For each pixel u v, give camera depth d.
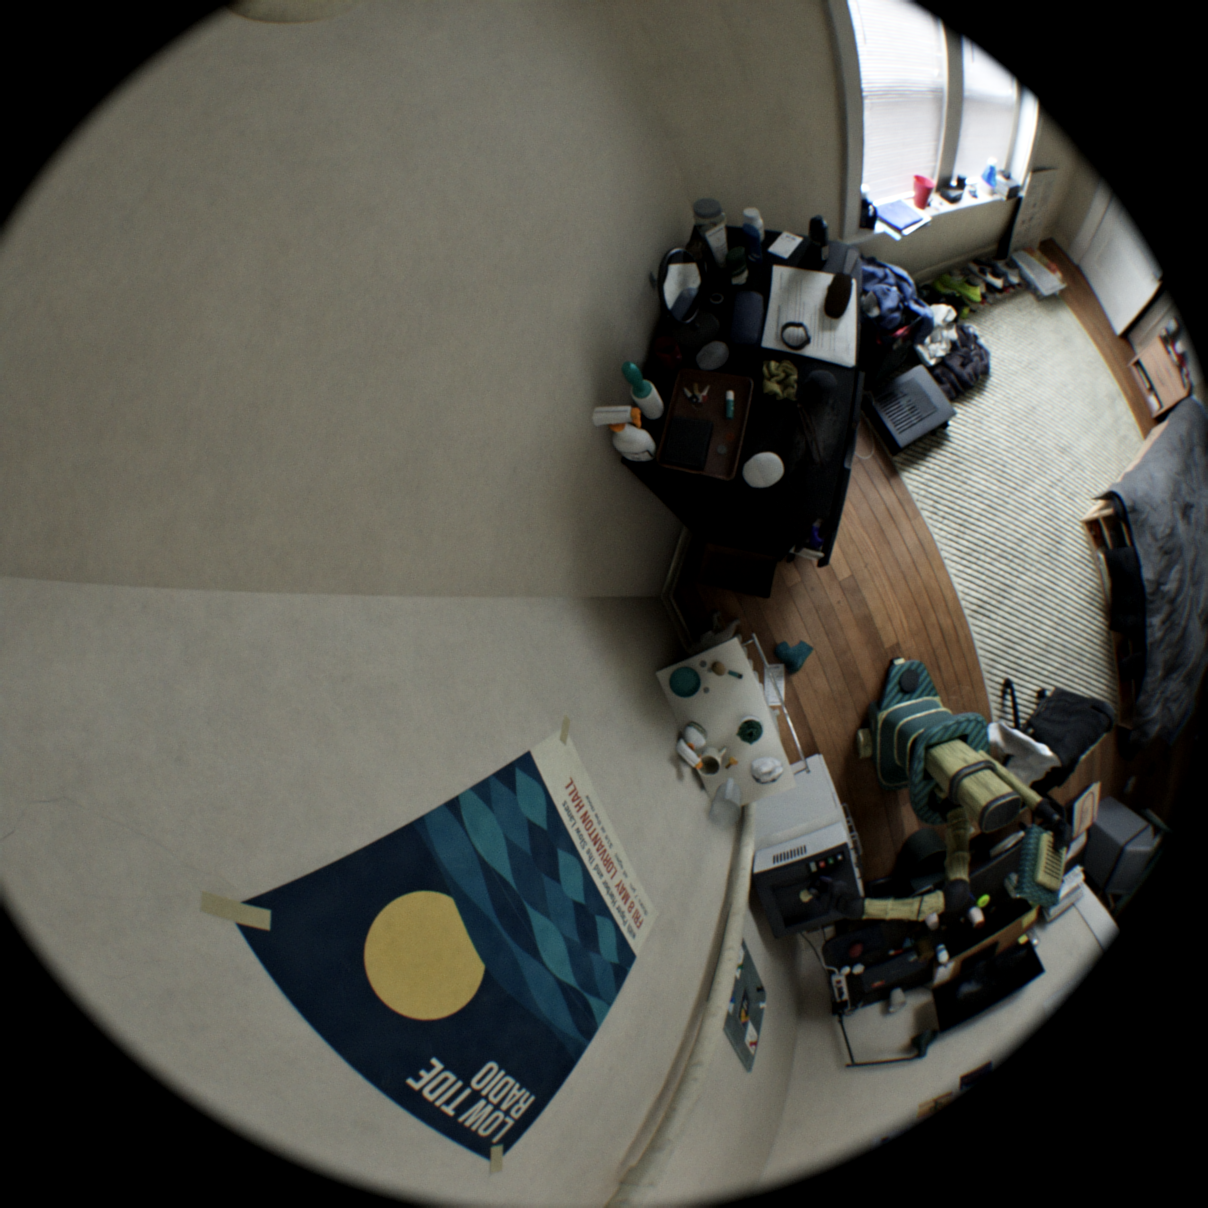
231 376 0.245
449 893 0.332
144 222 0.100
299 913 0.200
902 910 0.551
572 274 0.590
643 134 0.562
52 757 0.087
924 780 0.913
